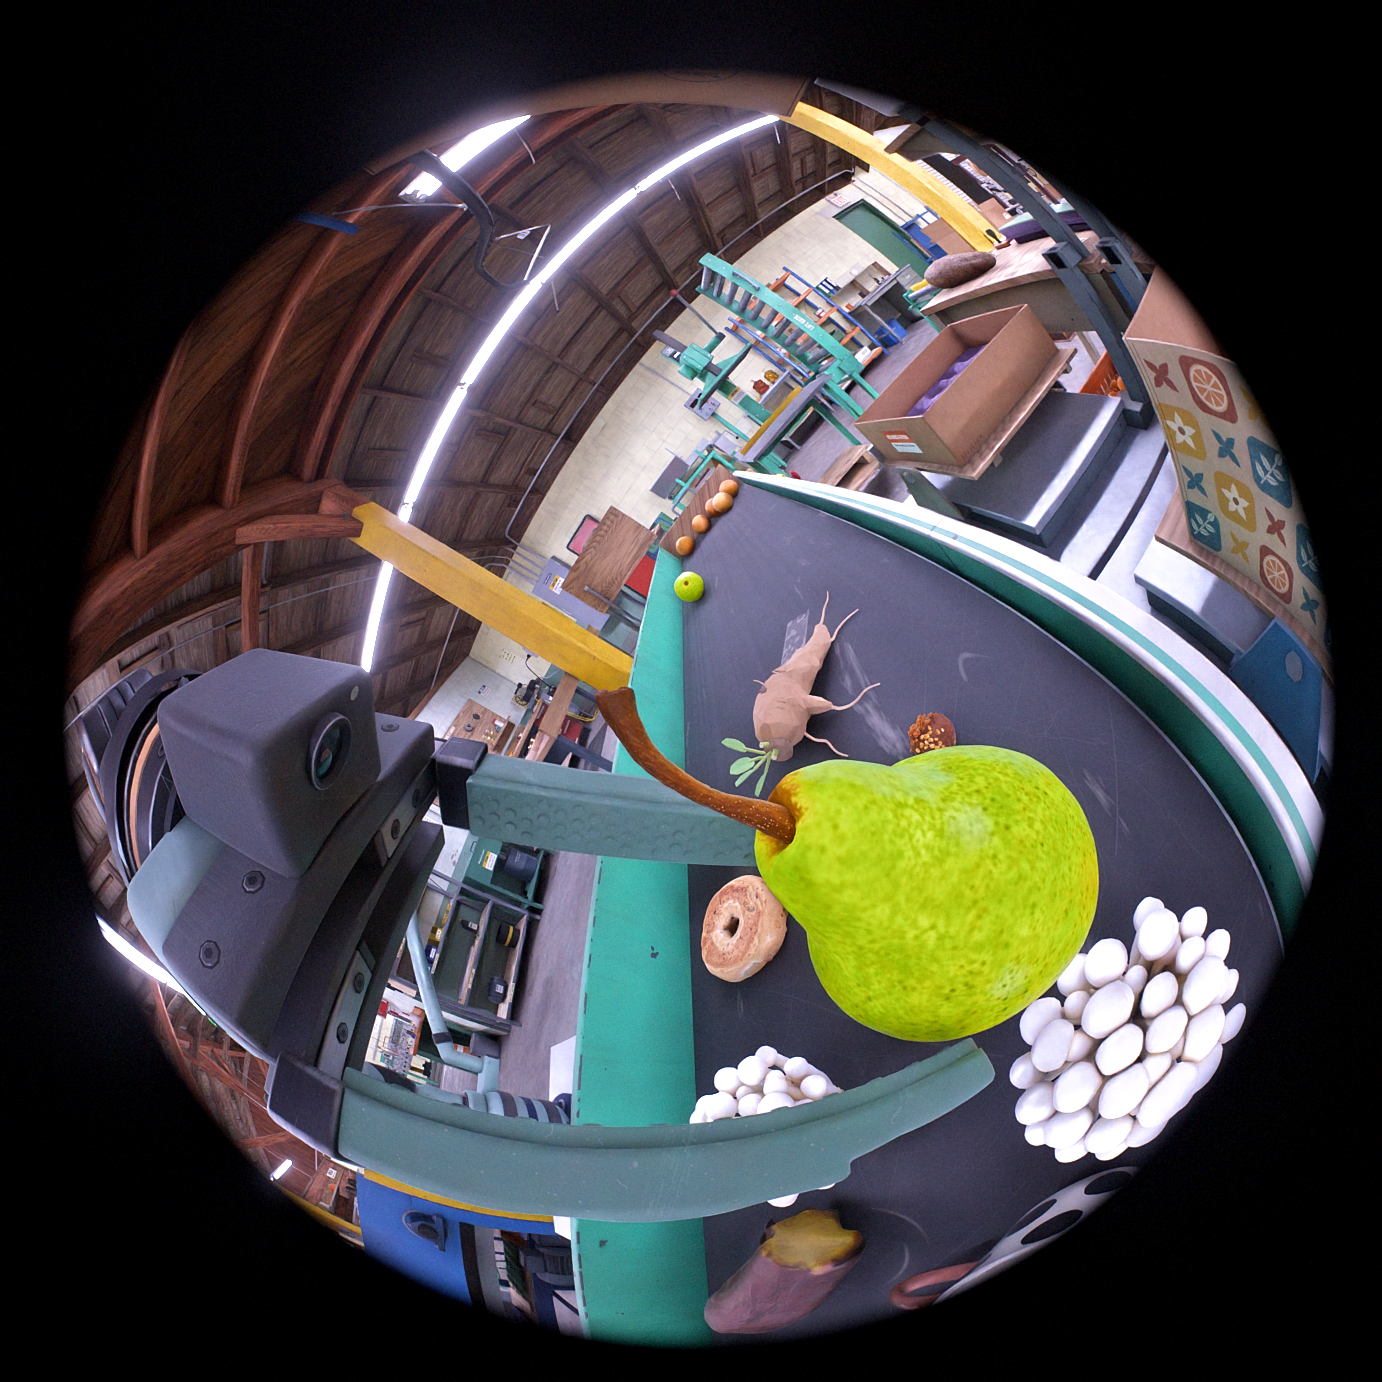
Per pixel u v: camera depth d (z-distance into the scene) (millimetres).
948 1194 52
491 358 2426
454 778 85
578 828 91
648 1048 252
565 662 2023
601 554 2147
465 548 4227
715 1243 90
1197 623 167
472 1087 2854
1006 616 230
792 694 359
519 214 1048
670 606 1087
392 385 1767
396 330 1362
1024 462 464
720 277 1277
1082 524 387
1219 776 62
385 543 1549
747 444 2117
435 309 1451
